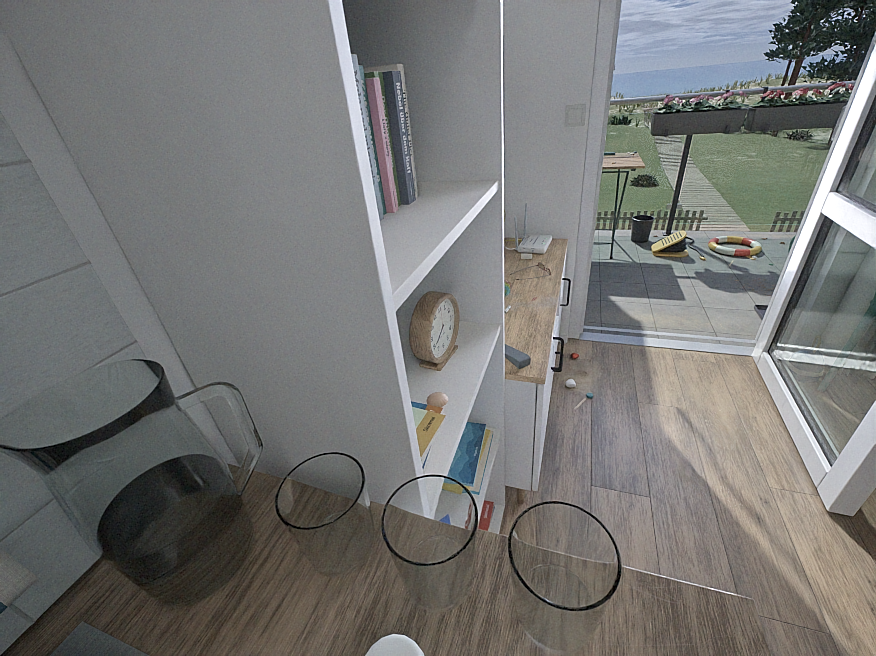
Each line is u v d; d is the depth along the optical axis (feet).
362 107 1.645
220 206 1.076
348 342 1.199
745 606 1.053
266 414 1.562
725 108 9.460
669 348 6.844
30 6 0.935
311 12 0.753
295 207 1.001
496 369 3.283
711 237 11.057
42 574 1.173
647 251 10.599
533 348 3.736
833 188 4.746
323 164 0.913
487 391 3.445
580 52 4.986
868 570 3.655
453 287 2.994
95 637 1.120
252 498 1.489
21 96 1.048
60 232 1.140
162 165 1.065
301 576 1.226
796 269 5.333
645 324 7.564
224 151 0.979
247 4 0.781
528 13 4.943
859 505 3.954
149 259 1.289
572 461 5.013
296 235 1.047
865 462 3.699
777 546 3.914
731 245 10.453
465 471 3.148
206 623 1.134
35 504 1.142
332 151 0.889
